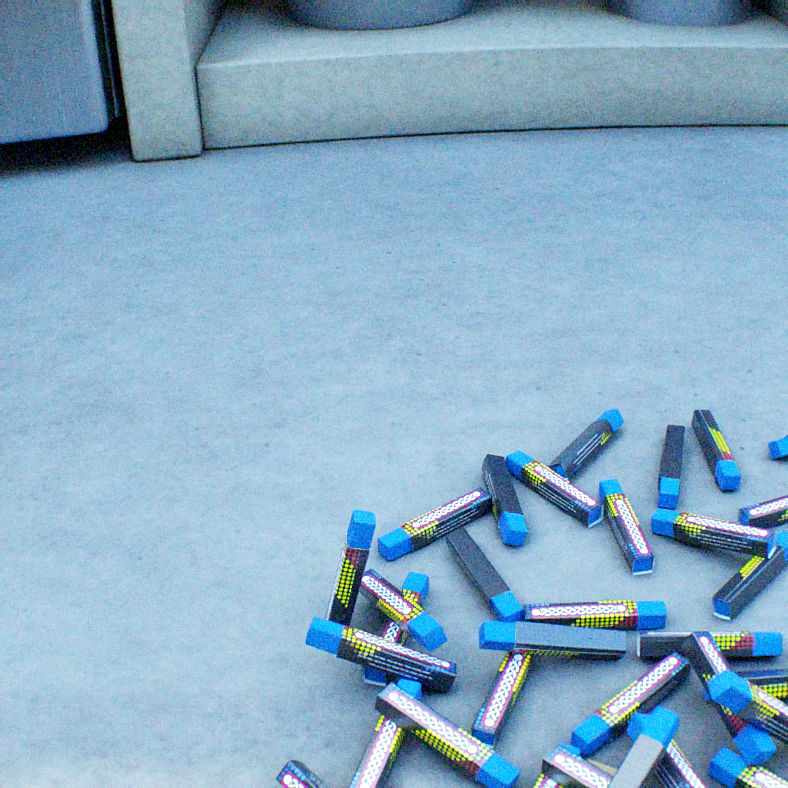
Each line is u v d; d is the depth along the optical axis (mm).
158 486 584
